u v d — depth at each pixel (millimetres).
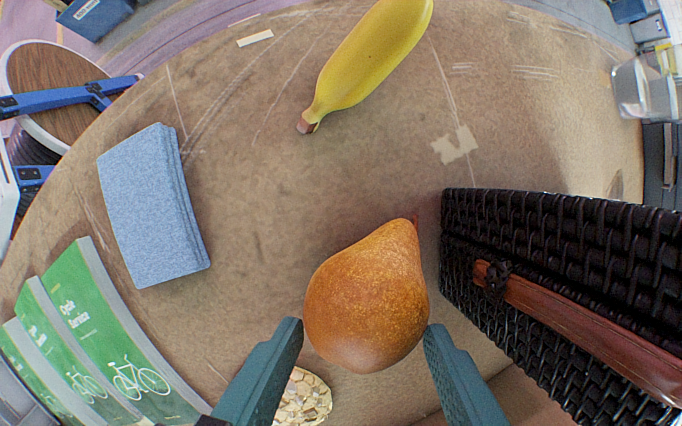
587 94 159
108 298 91
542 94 145
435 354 97
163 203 86
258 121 105
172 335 126
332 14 90
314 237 137
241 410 50
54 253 67
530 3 782
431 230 157
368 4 92
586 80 152
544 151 164
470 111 136
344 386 185
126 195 76
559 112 156
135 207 80
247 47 85
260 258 131
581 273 52
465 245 118
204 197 109
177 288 119
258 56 90
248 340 146
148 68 476
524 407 193
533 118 150
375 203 140
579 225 51
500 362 246
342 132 121
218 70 85
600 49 143
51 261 66
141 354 107
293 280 142
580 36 131
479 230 104
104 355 94
